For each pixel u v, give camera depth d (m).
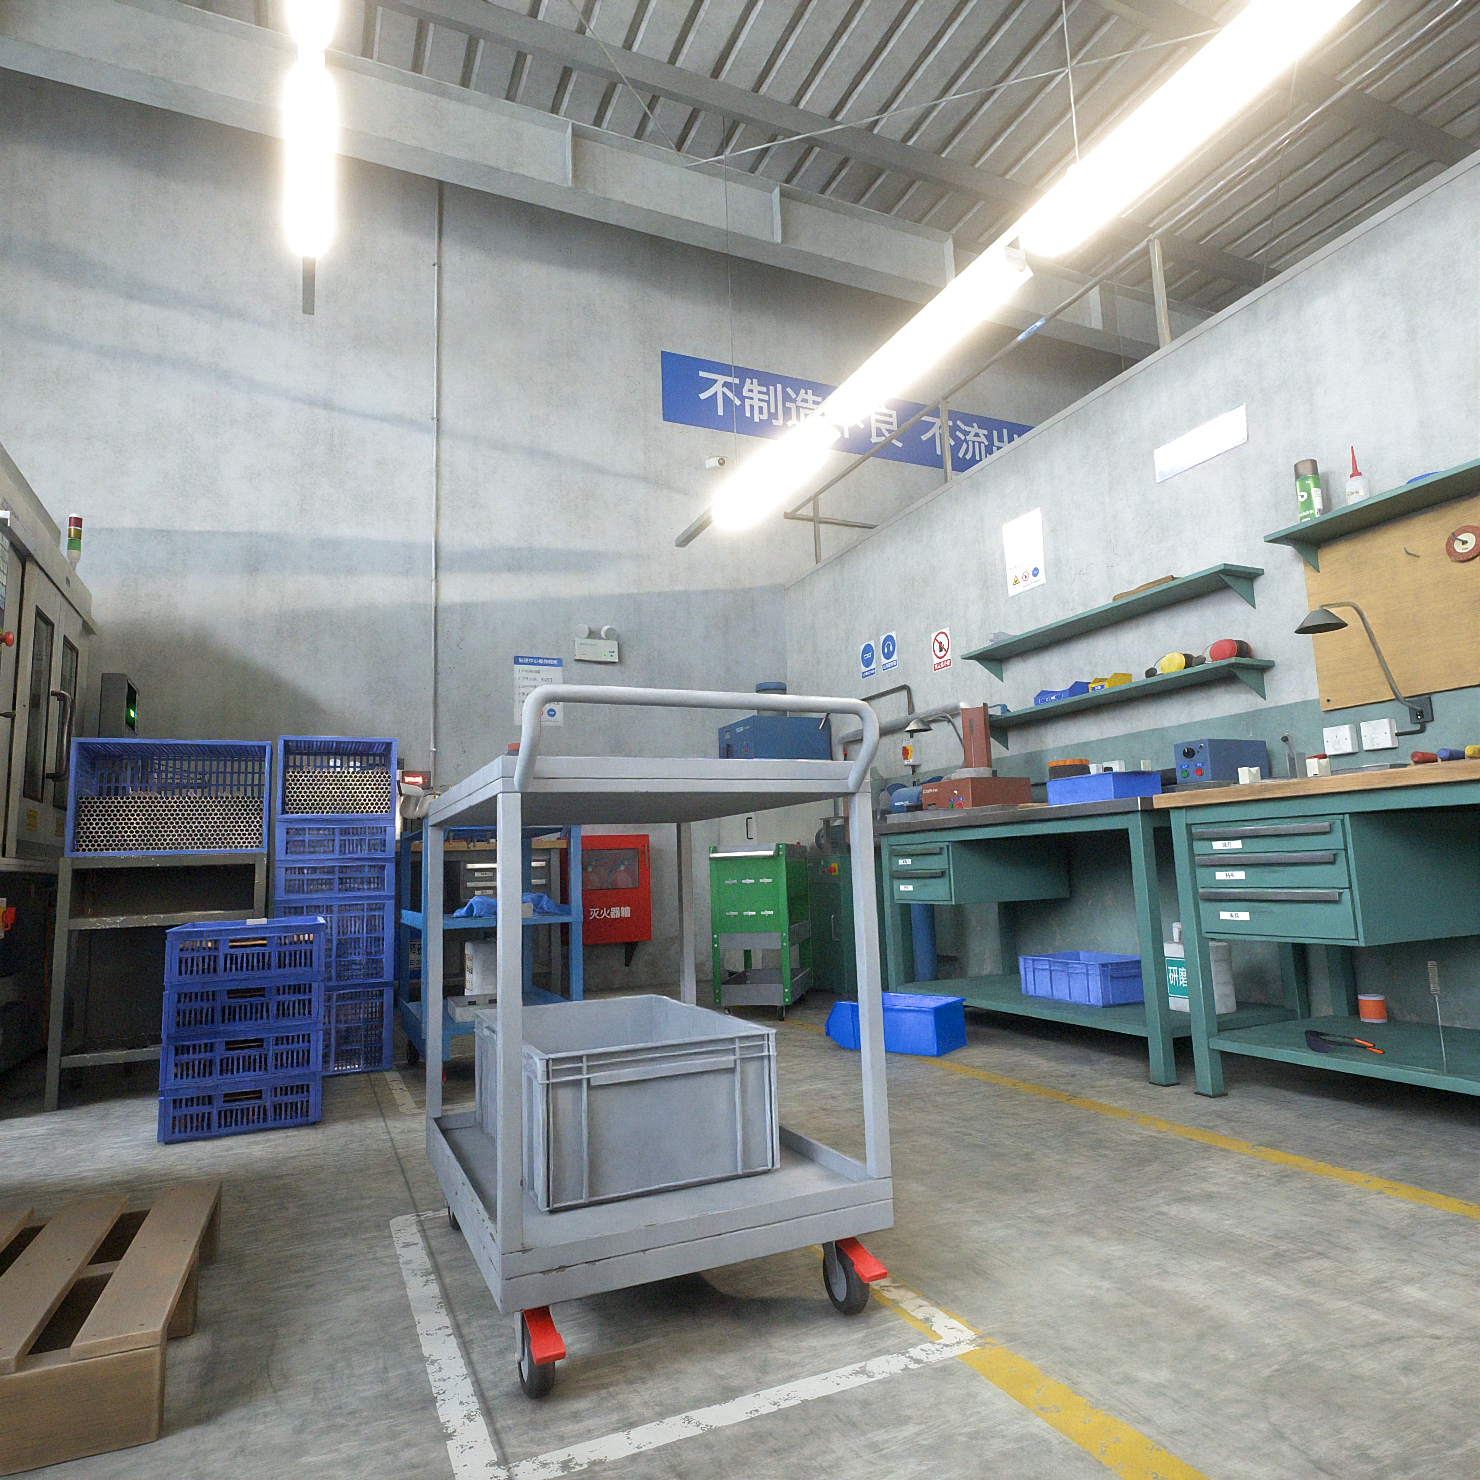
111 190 5.174
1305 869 2.415
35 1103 3.116
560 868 5.580
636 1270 1.265
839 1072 3.131
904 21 4.997
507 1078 1.231
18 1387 1.128
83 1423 1.146
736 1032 1.711
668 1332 1.402
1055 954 3.648
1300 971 3.079
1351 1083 2.732
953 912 4.781
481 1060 1.946
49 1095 3.000
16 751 3.323
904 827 3.954
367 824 3.529
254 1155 2.413
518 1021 1.247
